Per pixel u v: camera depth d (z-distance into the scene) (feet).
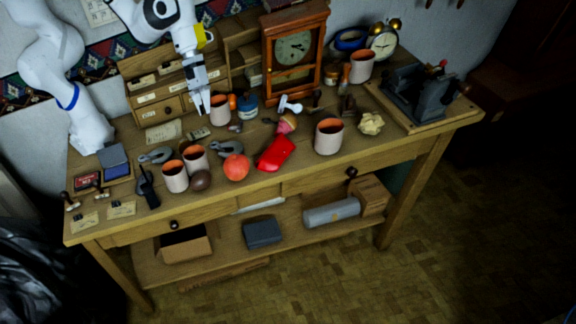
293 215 5.177
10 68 3.819
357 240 5.365
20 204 4.686
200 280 5.400
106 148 3.786
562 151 5.306
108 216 3.509
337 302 4.908
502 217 4.976
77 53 3.422
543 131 5.242
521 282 4.439
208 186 3.393
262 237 4.903
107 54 3.878
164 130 4.083
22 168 4.973
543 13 3.964
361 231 5.433
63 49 3.275
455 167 5.638
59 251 4.047
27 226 3.773
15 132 4.478
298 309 4.997
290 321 4.930
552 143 5.426
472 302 4.457
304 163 3.238
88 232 3.465
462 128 5.330
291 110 3.706
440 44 4.519
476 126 5.069
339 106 3.548
